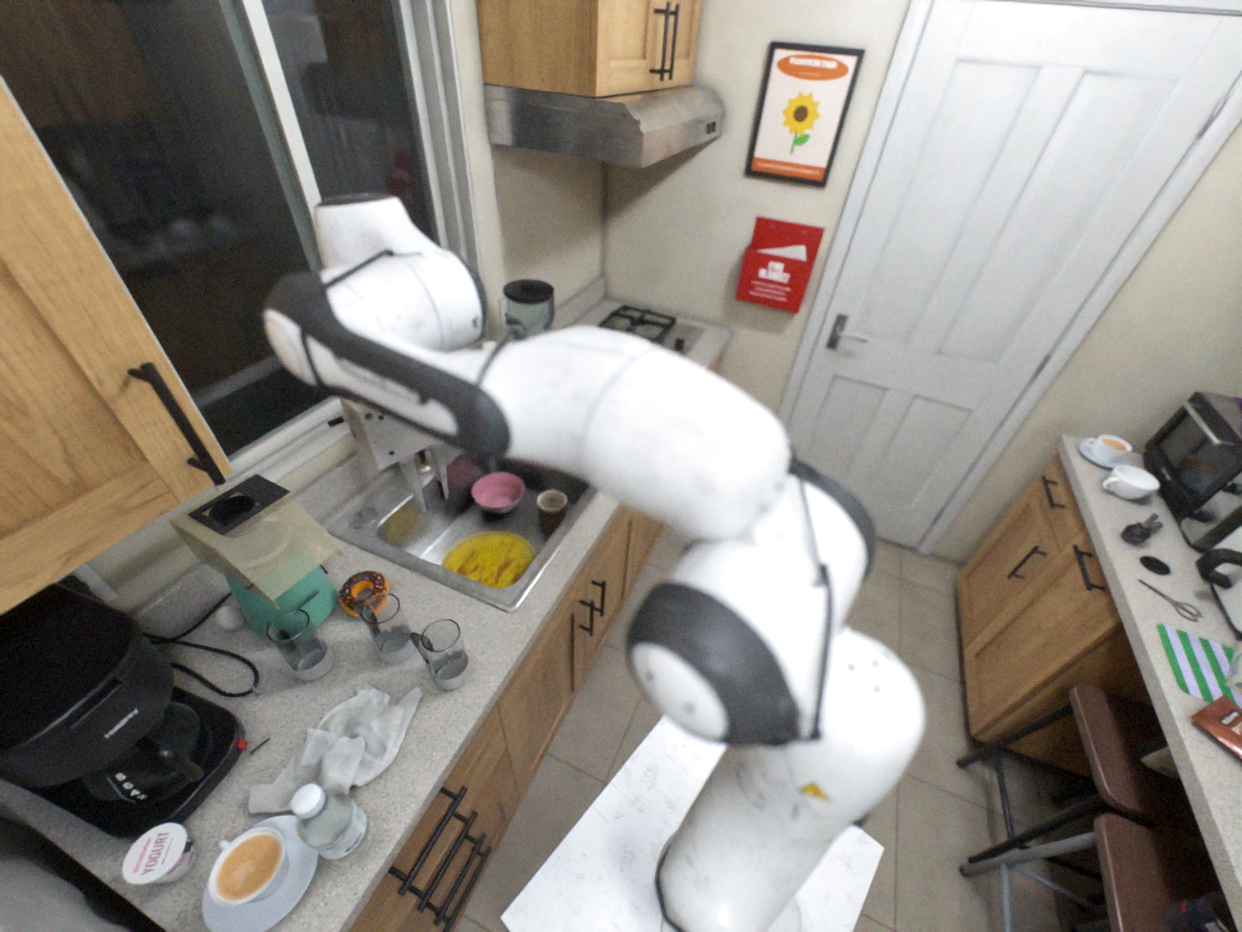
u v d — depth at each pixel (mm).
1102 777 1194
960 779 1742
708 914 431
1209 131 1362
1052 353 1810
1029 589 1696
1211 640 1159
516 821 1561
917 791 1704
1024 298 1754
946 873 1538
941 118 1571
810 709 313
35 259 455
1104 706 1327
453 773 960
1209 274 1533
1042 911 1485
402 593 1104
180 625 995
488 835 1329
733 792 429
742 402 305
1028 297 1749
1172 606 1226
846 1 1494
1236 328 1581
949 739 1842
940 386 2030
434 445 671
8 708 573
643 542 2056
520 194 1590
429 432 365
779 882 424
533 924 697
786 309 2002
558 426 329
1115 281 1617
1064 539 1600
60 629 647
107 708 612
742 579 298
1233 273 1512
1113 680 1382
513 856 1496
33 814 768
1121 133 1438
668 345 2056
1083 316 1704
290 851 752
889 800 1678
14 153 425
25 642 631
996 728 1673
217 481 625
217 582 1038
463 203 1411
